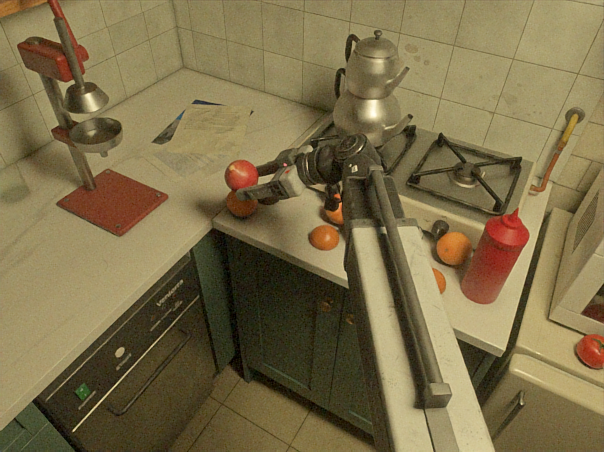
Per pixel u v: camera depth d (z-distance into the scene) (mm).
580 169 1220
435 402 424
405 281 510
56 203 1161
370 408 507
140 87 1579
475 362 1013
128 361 1105
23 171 1252
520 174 1146
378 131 1112
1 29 1122
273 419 1687
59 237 1075
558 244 1178
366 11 1245
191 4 1530
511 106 1203
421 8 1168
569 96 1118
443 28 1171
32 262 1018
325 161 803
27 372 830
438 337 492
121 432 1195
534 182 1265
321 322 1239
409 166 1160
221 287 1406
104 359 1020
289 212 1155
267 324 1422
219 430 1655
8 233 1081
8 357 851
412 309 483
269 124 1451
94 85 942
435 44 1205
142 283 983
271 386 1779
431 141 1245
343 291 1102
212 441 1626
